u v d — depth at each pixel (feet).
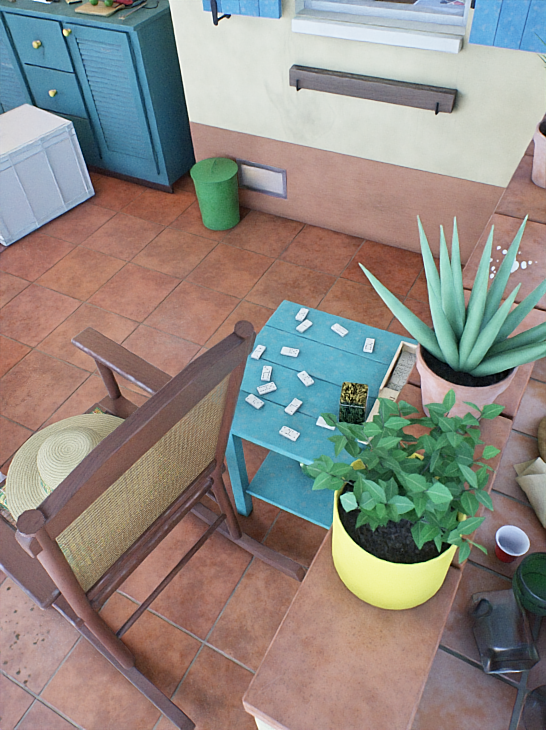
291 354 5.365
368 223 9.320
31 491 4.906
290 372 5.254
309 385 5.130
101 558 3.883
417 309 8.368
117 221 10.303
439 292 2.721
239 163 9.762
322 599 2.467
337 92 7.877
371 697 2.216
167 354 8.051
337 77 7.742
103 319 8.605
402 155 8.258
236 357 3.368
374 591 2.320
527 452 3.651
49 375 7.913
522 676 2.832
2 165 9.298
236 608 5.696
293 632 2.386
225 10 7.788
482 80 7.095
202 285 8.999
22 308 8.872
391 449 2.044
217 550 6.103
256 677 2.285
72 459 4.672
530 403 3.901
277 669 2.298
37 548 2.701
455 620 3.008
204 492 5.079
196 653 5.448
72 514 2.794
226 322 8.415
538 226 4.111
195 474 4.683
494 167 7.740
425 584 2.257
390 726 2.151
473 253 3.958
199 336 8.254
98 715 5.154
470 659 2.890
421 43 7.022
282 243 9.603
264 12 7.579
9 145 9.443
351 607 2.439
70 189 10.470
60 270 9.450
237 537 5.844
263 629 5.552
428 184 8.351
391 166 8.442
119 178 11.229
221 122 9.400
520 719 2.709
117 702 5.213
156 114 9.715
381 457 2.047
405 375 5.055
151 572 5.986
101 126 10.363
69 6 9.373
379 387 5.079
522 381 3.191
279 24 7.847
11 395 7.709
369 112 8.064
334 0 7.627
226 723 5.055
